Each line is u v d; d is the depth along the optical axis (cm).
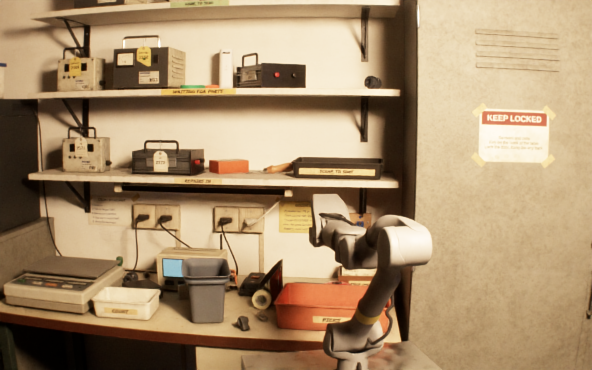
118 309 161.9
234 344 153.4
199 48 208.3
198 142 211.6
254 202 211.8
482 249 160.2
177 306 176.4
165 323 161.3
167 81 186.3
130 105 212.6
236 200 212.3
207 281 159.1
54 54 213.6
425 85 157.5
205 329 158.0
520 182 157.5
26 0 212.7
